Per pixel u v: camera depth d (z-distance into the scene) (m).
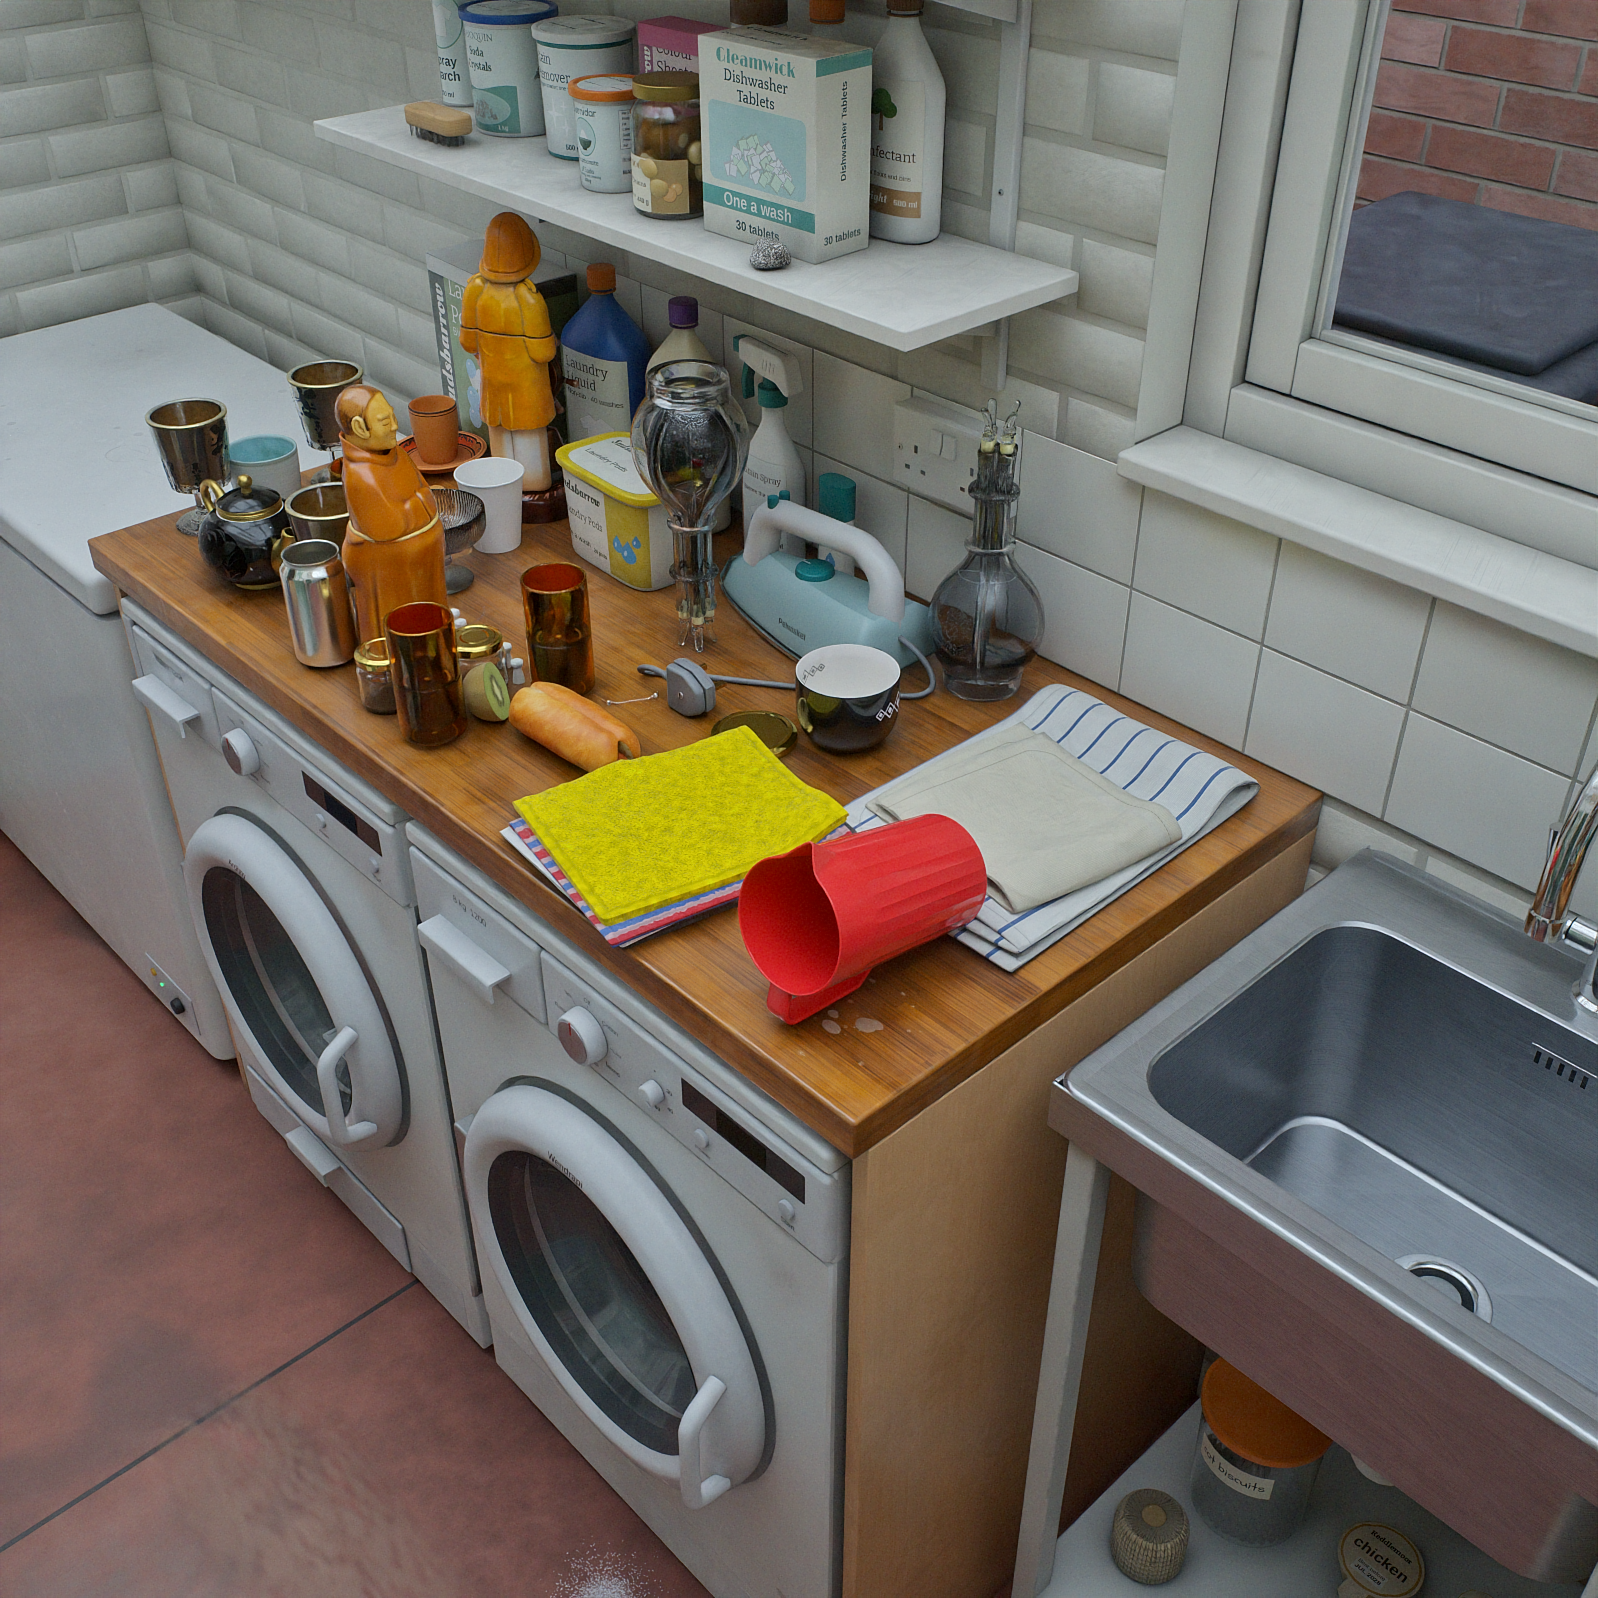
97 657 2.146
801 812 1.483
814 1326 1.414
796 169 1.512
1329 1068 1.549
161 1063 2.569
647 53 1.750
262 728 1.817
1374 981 1.486
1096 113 1.465
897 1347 1.436
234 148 2.657
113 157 2.773
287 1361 2.133
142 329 2.749
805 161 1.500
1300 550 1.483
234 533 1.839
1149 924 1.430
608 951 1.409
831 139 1.495
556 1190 1.823
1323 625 1.496
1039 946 1.383
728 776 1.548
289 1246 2.282
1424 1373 1.133
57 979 2.726
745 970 1.366
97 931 2.746
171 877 2.318
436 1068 1.851
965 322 1.449
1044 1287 1.605
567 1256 1.835
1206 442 1.579
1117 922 1.417
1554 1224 1.439
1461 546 1.405
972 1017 1.321
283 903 1.875
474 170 1.802
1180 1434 1.848
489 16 1.835
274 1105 2.377
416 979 1.780
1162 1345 1.919
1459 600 1.362
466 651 1.666
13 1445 2.034
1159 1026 1.357
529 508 2.021
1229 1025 1.404
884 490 1.851
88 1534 1.940
